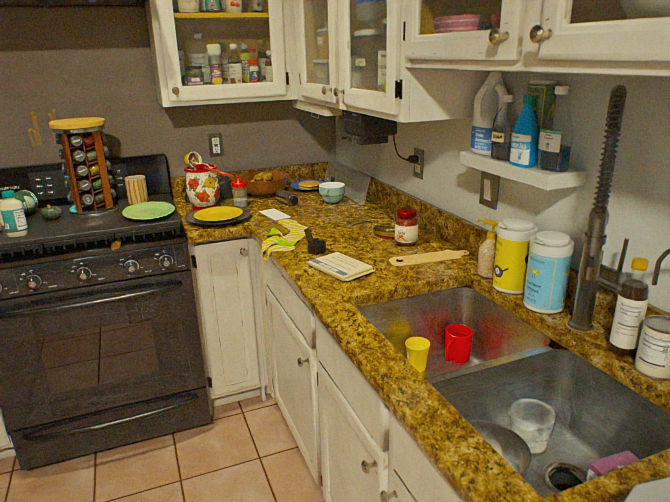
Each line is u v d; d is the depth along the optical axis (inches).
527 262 56.68
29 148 90.16
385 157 90.46
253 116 102.54
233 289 88.13
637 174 45.79
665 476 32.84
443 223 74.93
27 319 73.77
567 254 51.21
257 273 89.27
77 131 78.55
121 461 85.32
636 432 43.62
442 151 73.81
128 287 77.61
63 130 78.28
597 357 46.69
